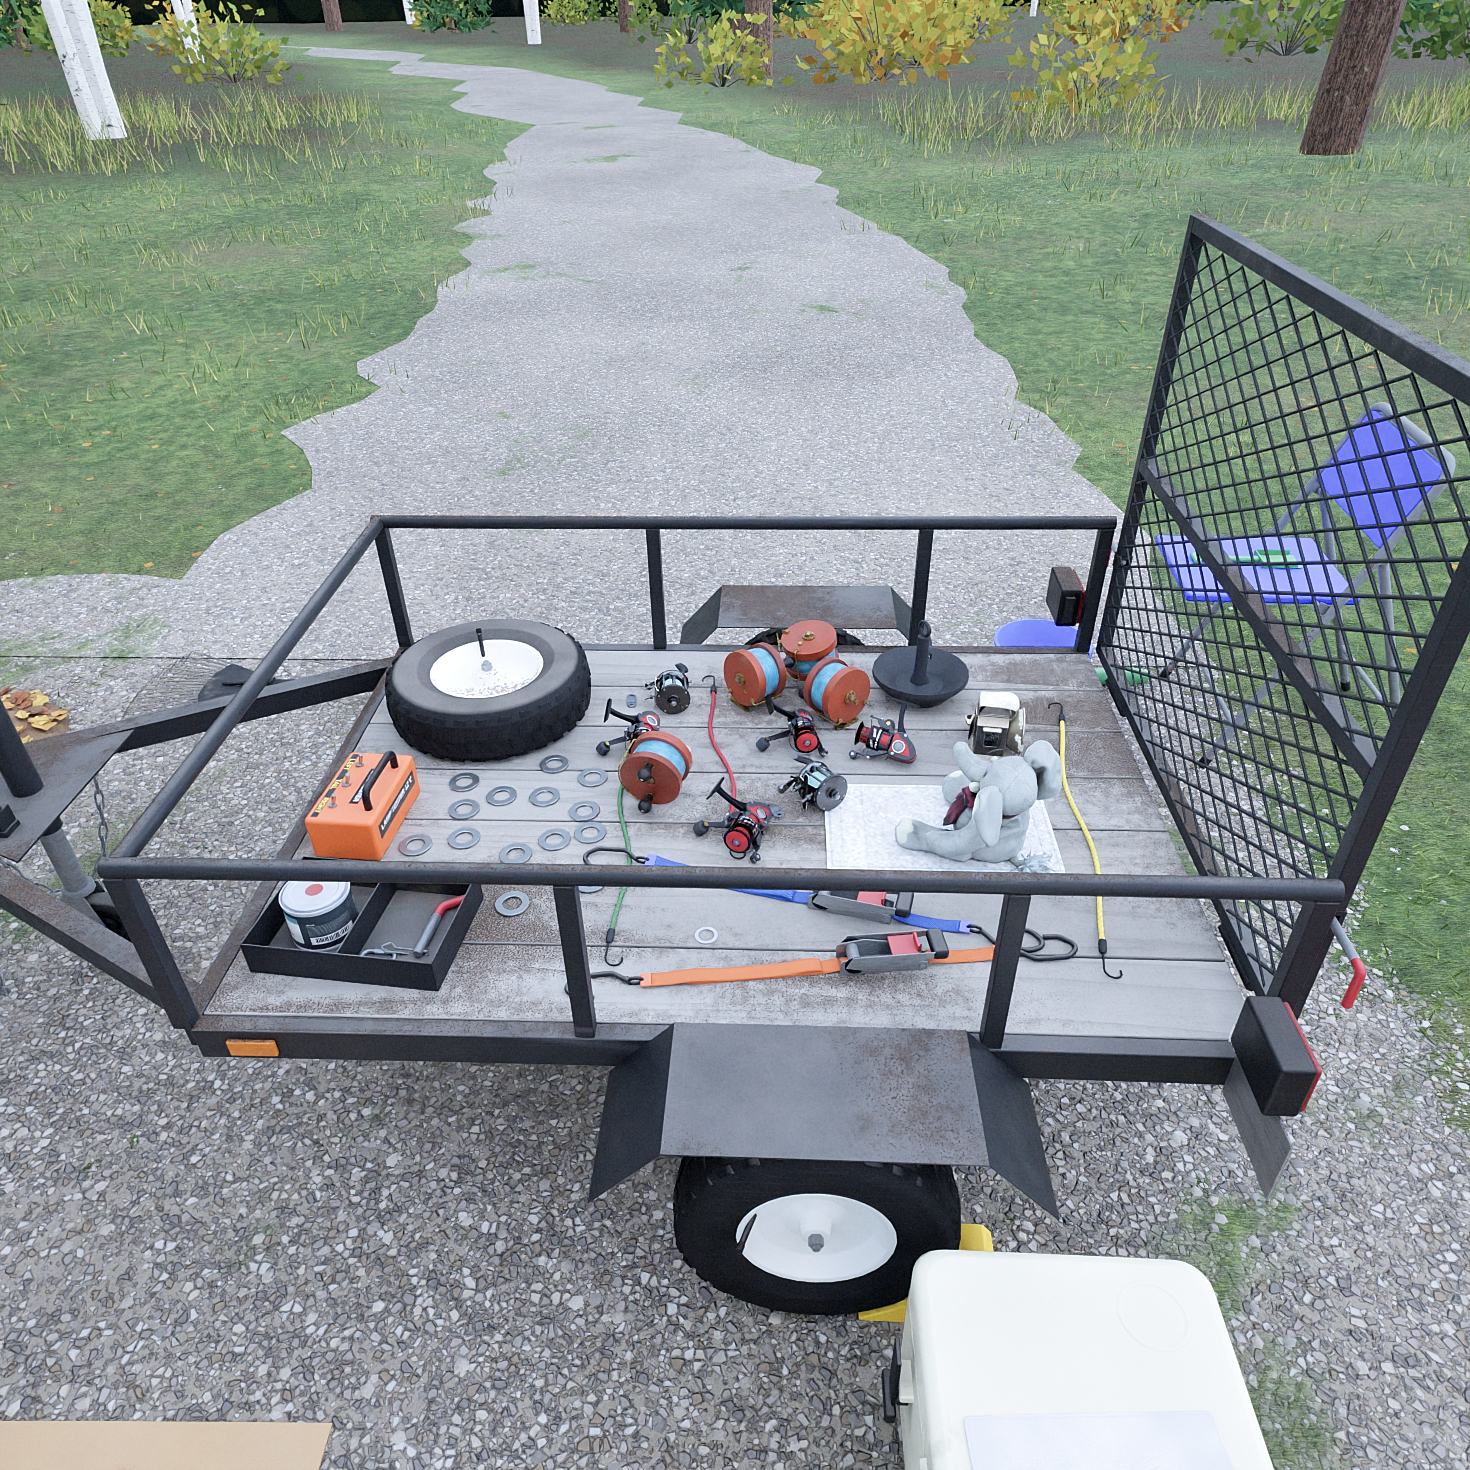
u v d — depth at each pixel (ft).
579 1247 5.608
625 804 6.367
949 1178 4.846
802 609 8.008
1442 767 8.809
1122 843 5.996
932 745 6.795
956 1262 4.302
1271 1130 4.448
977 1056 4.716
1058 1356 4.010
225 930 7.553
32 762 6.573
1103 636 7.464
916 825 5.913
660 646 7.830
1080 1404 3.878
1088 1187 5.831
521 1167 5.991
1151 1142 6.040
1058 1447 3.761
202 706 7.395
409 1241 5.657
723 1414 4.952
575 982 4.741
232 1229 5.739
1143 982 5.171
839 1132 4.369
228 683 9.859
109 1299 5.457
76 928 5.662
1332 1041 6.595
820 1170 4.540
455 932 5.363
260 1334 5.294
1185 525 5.981
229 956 5.427
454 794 6.479
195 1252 5.642
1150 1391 3.911
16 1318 5.396
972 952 5.336
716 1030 4.804
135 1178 5.999
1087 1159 5.967
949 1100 4.484
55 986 7.167
